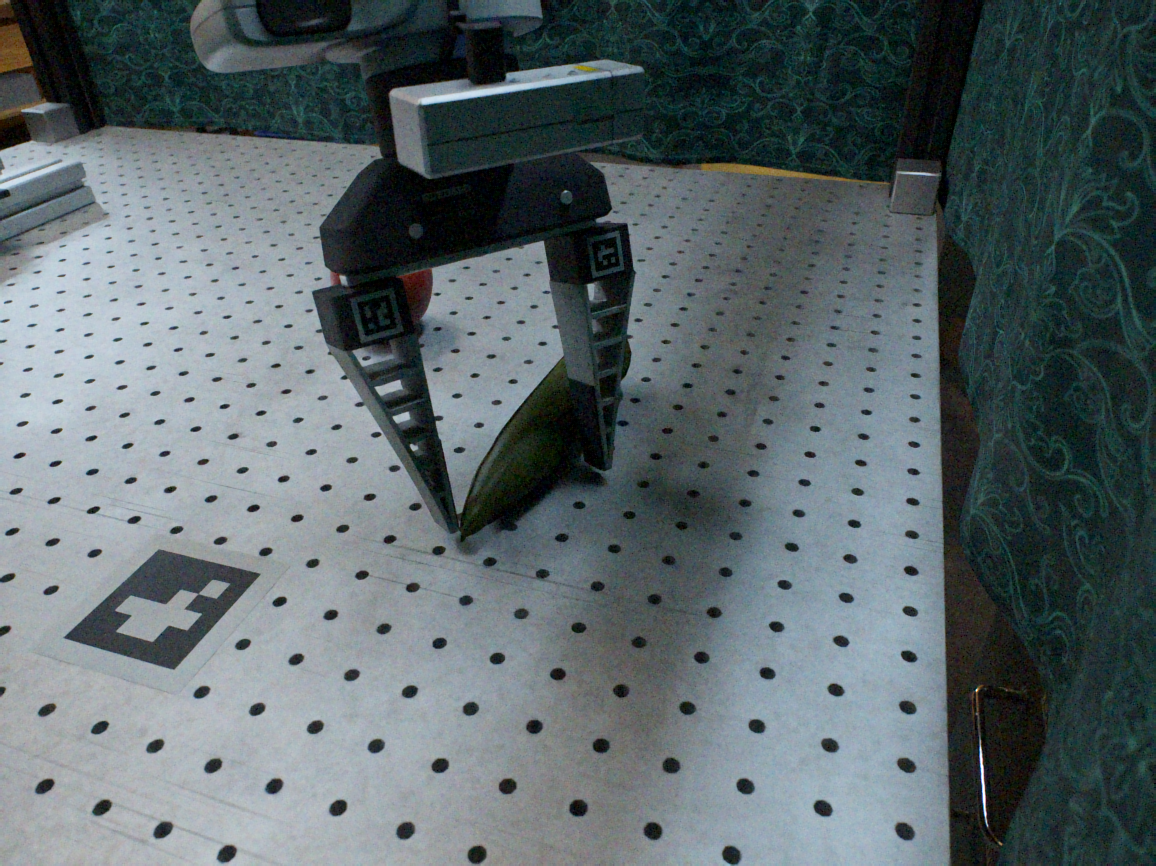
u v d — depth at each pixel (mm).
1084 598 284
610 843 267
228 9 268
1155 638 170
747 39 787
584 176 359
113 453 456
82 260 688
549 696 315
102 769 295
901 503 403
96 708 316
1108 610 213
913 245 665
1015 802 618
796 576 364
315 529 399
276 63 321
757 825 271
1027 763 605
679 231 704
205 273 658
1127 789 174
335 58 328
